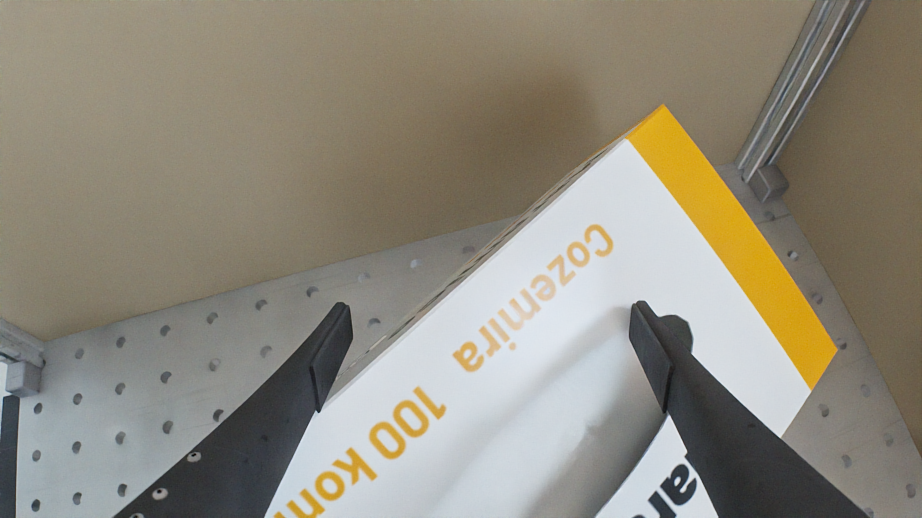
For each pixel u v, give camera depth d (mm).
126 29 268
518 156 467
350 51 330
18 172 323
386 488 136
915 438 406
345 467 134
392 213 491
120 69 289
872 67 371
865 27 364
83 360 501
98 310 493
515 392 148
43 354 507
